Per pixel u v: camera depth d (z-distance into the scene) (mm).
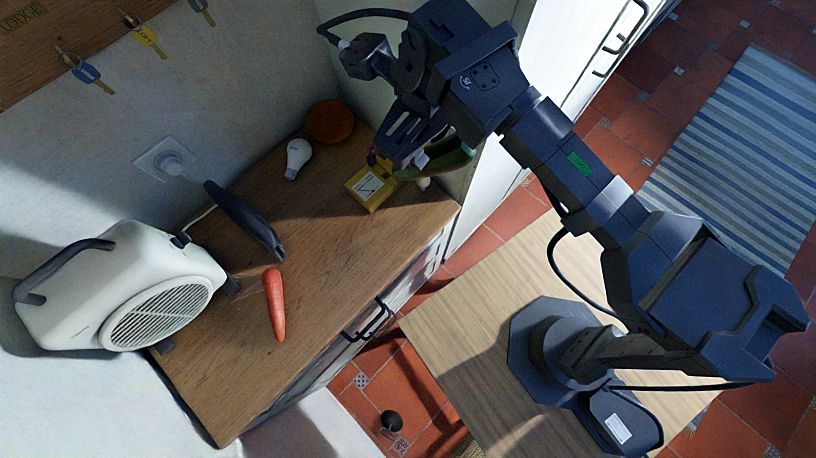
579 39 585
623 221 261
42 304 492
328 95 874
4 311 527
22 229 548
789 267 1638
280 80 728
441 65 246
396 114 368
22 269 592
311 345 694
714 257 262
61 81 457
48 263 463
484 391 628
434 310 674
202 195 787
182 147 653
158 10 469
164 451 558
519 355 638
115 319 520
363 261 748
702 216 1718
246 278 738
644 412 566
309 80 790
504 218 1730
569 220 273
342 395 1480
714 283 254
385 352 1534
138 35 452
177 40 528
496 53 257
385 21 520
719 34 2097
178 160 650
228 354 690
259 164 826
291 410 1022
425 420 1446
